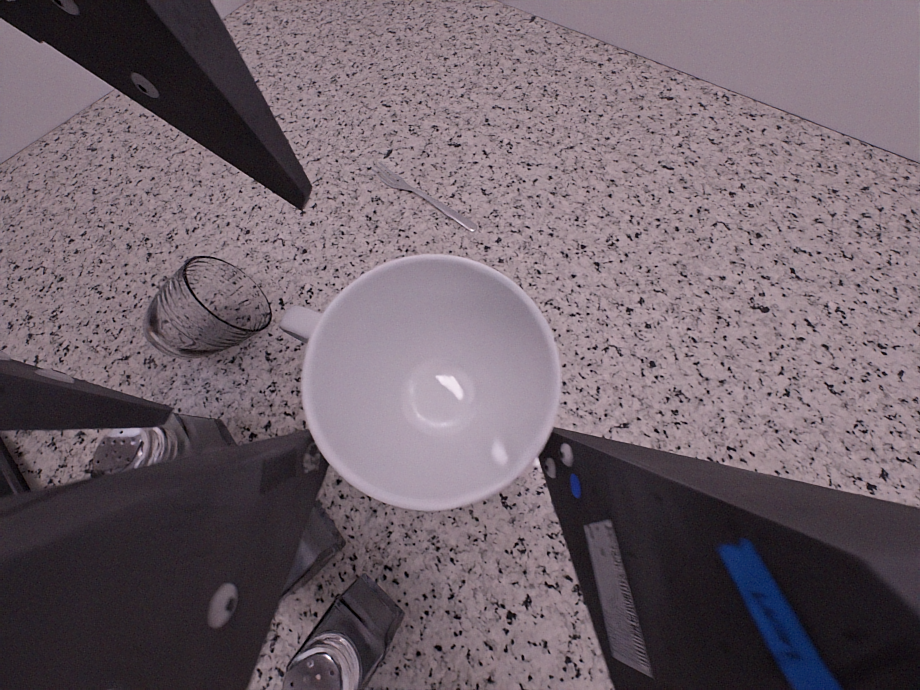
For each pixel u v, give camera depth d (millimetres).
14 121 424
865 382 264
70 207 398
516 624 228
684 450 257
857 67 310
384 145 394
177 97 89
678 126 370
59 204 402
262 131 94
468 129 393
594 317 300
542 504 252
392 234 349
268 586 71
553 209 344
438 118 403
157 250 366
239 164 108
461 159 377
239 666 61
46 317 346
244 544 62
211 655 53
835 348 275
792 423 258
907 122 315
